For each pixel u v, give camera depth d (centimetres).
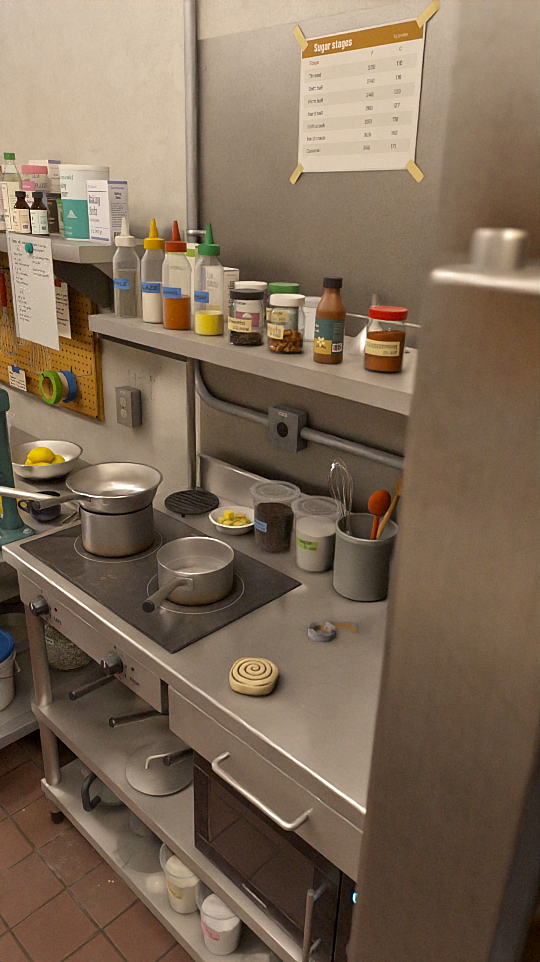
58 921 173.0
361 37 136.9
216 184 174.9
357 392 114.1
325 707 116.6
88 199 177.5
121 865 171.2
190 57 166.6
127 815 185.0
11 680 208.2
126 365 223.5
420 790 29.5
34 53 215.0
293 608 144.4
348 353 133.3
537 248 24.8
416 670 27.9
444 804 28.8
